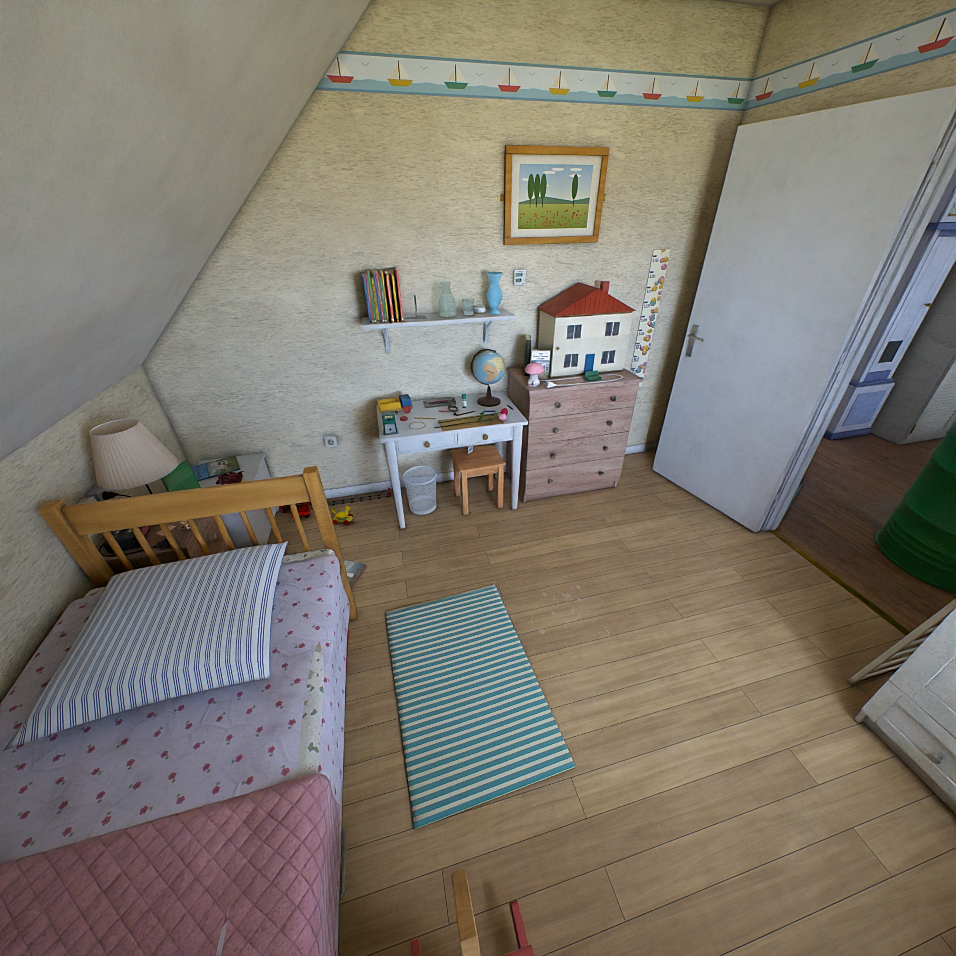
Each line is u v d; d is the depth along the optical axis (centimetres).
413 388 261.5
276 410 247.1
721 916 114.6
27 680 119.5
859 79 173.9
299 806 92.6
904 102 152.9
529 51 190.5
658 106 214.7
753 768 145.0
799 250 193.8
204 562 142.7
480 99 195.1
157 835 89.2
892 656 159.1
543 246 236.6
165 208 120.9
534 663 179.8
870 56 169.1
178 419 235.8
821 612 201.1
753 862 124.1
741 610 202.6
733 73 215.5
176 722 109.4
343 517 261.8
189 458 249.0
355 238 211.6
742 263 218.0
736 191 211.8
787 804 136.1
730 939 111.0
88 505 140.8
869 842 127.7
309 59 148.7
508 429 240.5
